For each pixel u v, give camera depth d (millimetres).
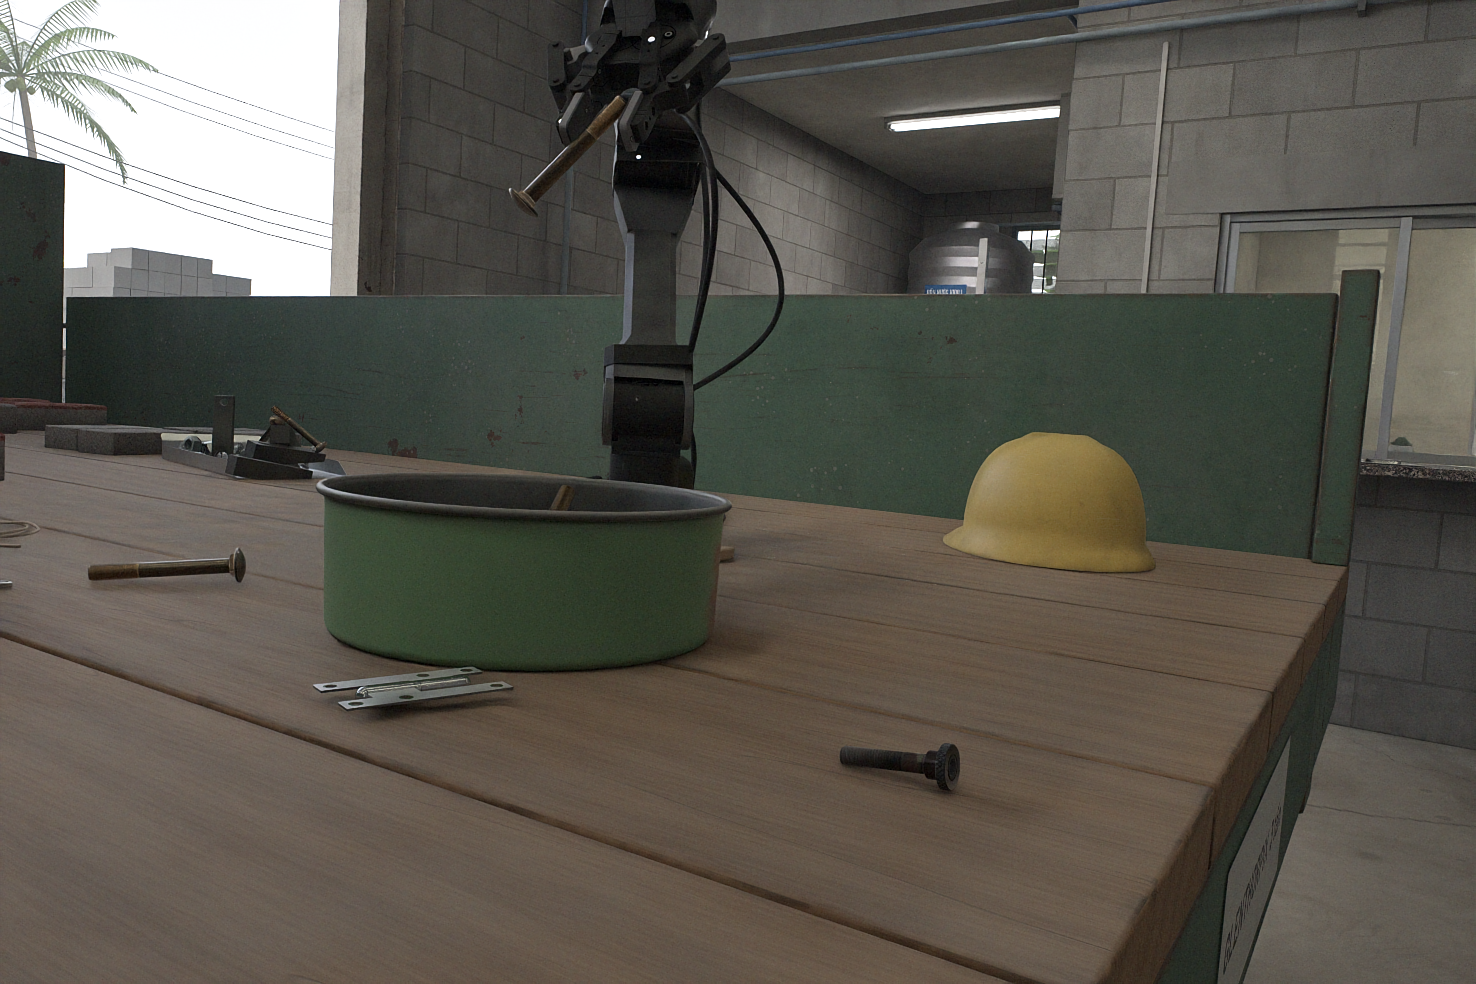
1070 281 4357
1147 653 725
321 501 1334
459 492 780
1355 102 3809
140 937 282
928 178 8957
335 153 4683
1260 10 3913
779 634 713
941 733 510
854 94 6738
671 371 1006
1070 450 1159
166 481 1459
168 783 388
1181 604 945
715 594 673
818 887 337
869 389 1706
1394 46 3742
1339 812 2976
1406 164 3732
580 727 485
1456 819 2979
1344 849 2706
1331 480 1322
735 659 634
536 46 5392
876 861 359
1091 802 429
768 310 1799
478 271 5206
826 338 1743
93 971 265
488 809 383
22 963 266
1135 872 363
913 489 1671
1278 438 1399
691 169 1083
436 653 570
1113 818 412
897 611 824
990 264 8226
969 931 314
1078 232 4334
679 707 526
